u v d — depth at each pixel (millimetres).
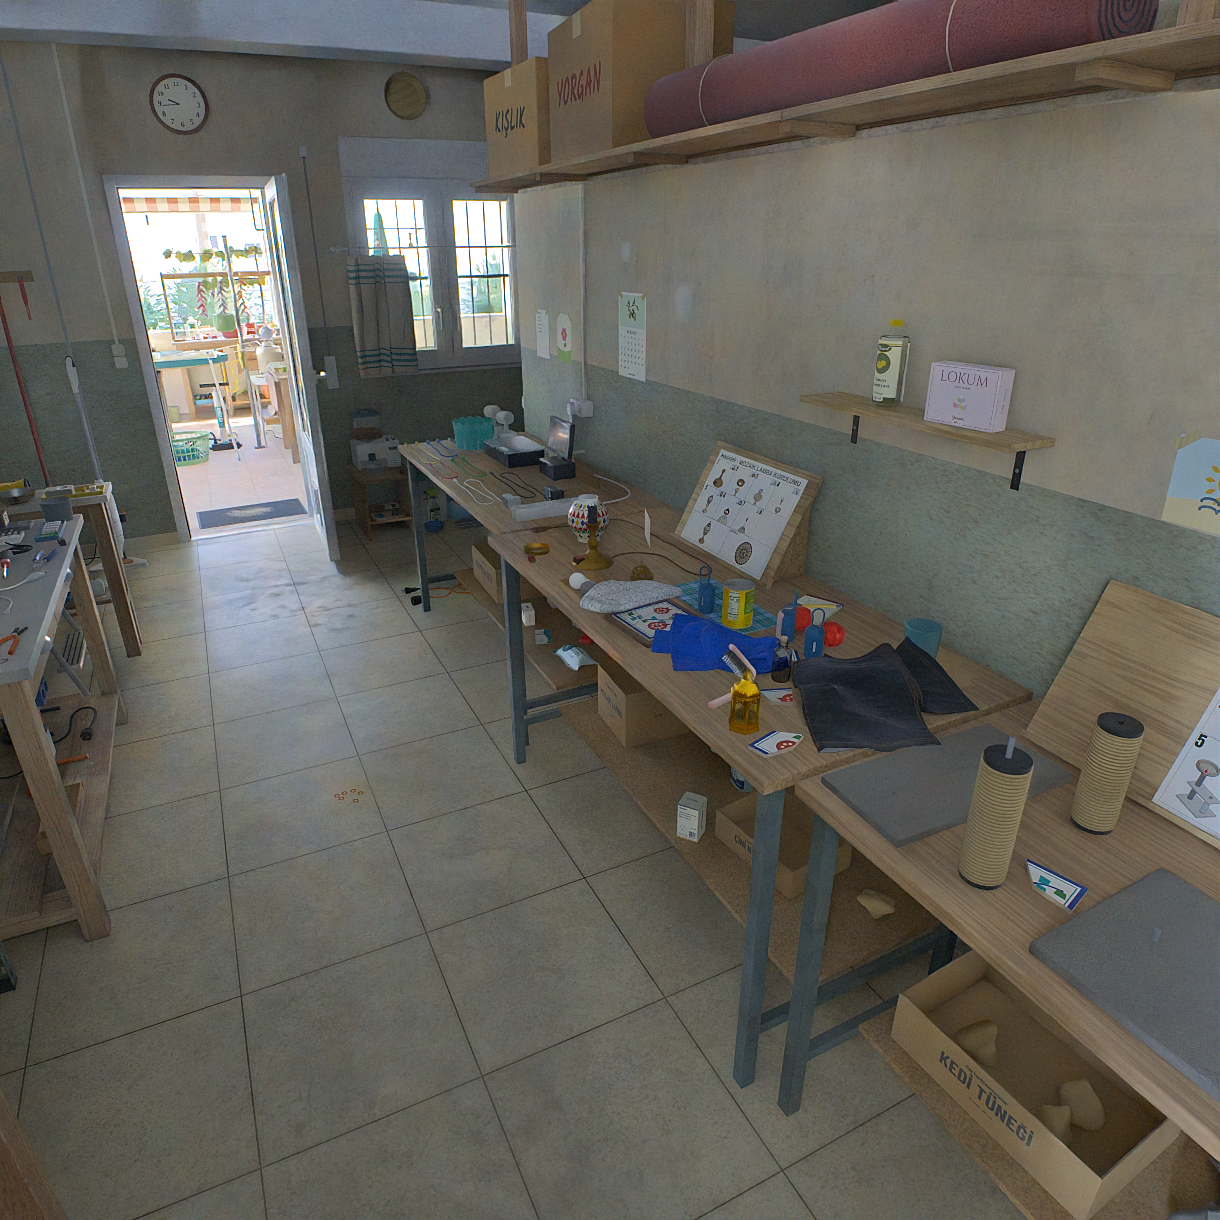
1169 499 1380
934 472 1836
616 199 2883
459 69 4942
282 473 6840
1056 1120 1445
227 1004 2002
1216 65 1174
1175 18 1321
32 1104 1750
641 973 2092
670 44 2458
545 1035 1925
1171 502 1378
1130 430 1419
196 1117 1731
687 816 2237
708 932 2217
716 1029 1936
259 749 3046
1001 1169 1430
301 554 5005
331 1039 1914
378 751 3030
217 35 3370
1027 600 1678
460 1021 1961
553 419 3297
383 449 5286
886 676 1666
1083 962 1024
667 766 2592
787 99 1803
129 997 2017
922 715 1613
